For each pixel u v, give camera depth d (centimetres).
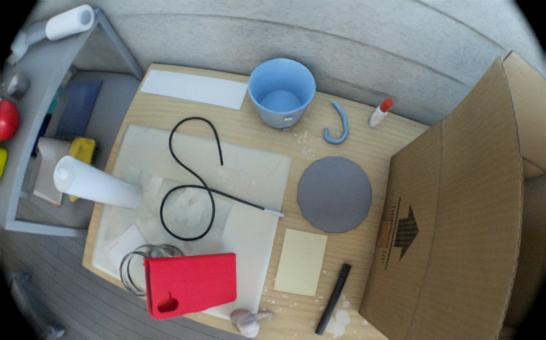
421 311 22.5
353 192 46.0
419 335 20.5
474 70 29.9
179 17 37.9
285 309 41.3
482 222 16.7
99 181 31.9
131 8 35.4
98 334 100.3
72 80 61.5
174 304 31.5
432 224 27.1
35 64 31.9
